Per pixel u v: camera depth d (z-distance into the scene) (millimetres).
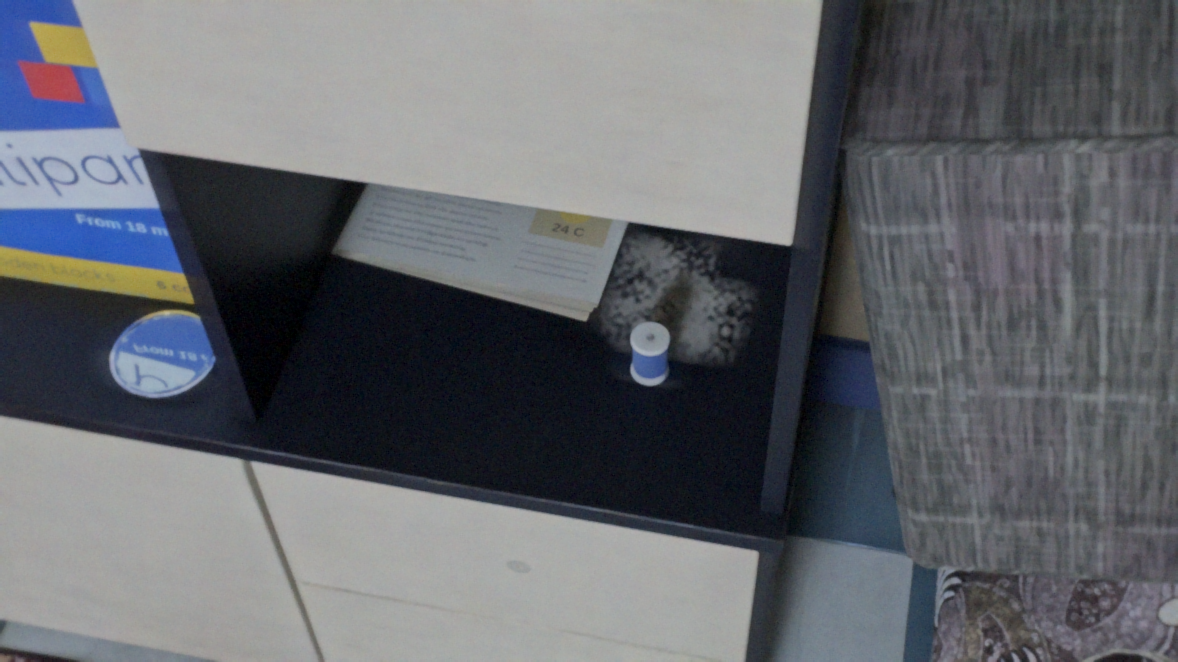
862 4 900
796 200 801
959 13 915
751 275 1211
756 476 1102
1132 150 828
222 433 1133
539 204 845
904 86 891
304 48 788
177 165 933
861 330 1641
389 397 1149
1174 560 1132
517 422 1134
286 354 1175
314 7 763
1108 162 838
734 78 741
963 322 969
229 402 1149
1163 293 910
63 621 1481
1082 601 1177
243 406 1122
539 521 1127
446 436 1128
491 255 1218
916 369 1016
